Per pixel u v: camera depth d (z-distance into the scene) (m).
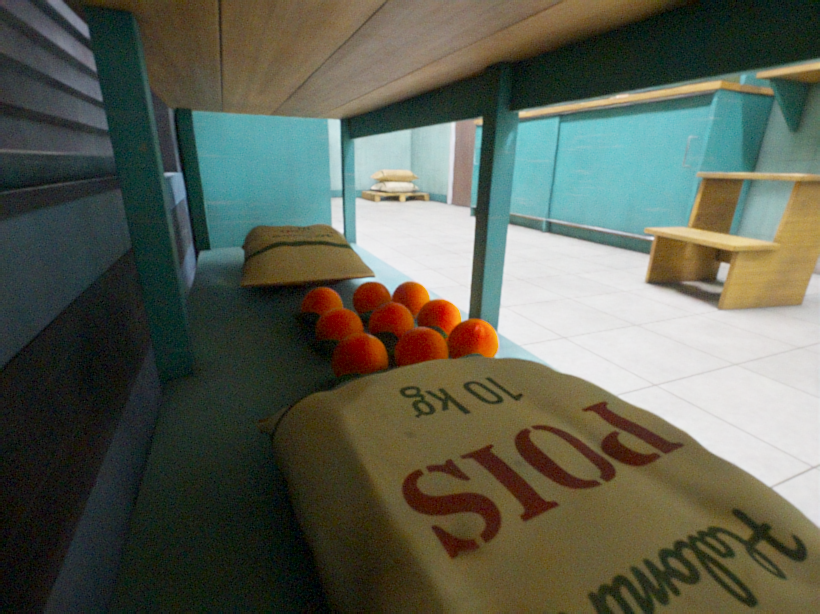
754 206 2.279
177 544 0.337
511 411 0.323
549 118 3.011
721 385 0.974
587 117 2.723
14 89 0.620
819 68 1.723
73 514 0.382
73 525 0.379
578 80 0.535
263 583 0.307
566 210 2.984
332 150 5.880
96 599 0.409
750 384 0.981
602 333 1.267
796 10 0.330
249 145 1.769
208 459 0.434
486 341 0.599
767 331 1.310
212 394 0.554
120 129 0.481
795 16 0.331
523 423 0.303
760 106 2.118
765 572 0.189
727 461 0.263
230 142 1.739
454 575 0.193
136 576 0.310
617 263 2.215
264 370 0.621
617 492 0.234
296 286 0.987
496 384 0.366
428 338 0.568
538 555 0.200
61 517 0.359
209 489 0.394
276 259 0.944
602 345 1.181
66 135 0.806
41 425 0.344
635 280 1.882
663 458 0.263
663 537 0.206
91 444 0.442
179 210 1.474
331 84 0.852
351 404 0.331
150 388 0.732
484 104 0.687
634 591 0.181
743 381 0.994
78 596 0.372
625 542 0.203
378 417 0.314
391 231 3.119
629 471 0.257
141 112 0.484
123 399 0.571
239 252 1.424
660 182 2.315
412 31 0.503
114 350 0.558
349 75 0.762
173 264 0.547
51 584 0.330
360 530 0.230
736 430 0.805
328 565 0.241
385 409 0.322
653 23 0.437
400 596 0.188
